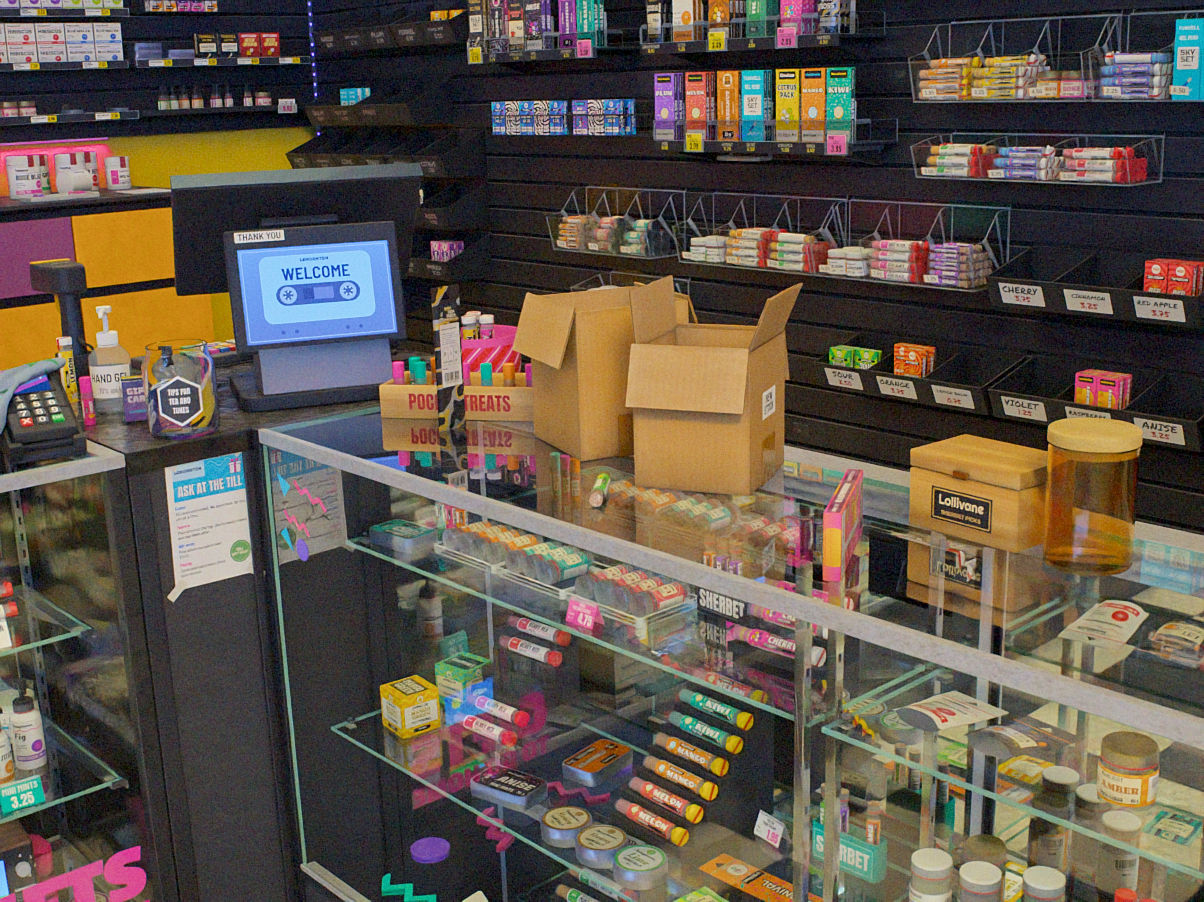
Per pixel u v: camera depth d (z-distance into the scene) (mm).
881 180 3152
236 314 1999
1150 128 2666
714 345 1647
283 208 2115
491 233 4241
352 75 4623
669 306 1635
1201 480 2725
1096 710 1019
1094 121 2748
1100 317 2669
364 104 4381
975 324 3042
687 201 3609
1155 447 2801
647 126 3665
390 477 1672
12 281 3759
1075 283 2762
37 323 3824
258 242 2011
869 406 3299
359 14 4523
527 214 4092
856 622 1175
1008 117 2886
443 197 4279
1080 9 2723
